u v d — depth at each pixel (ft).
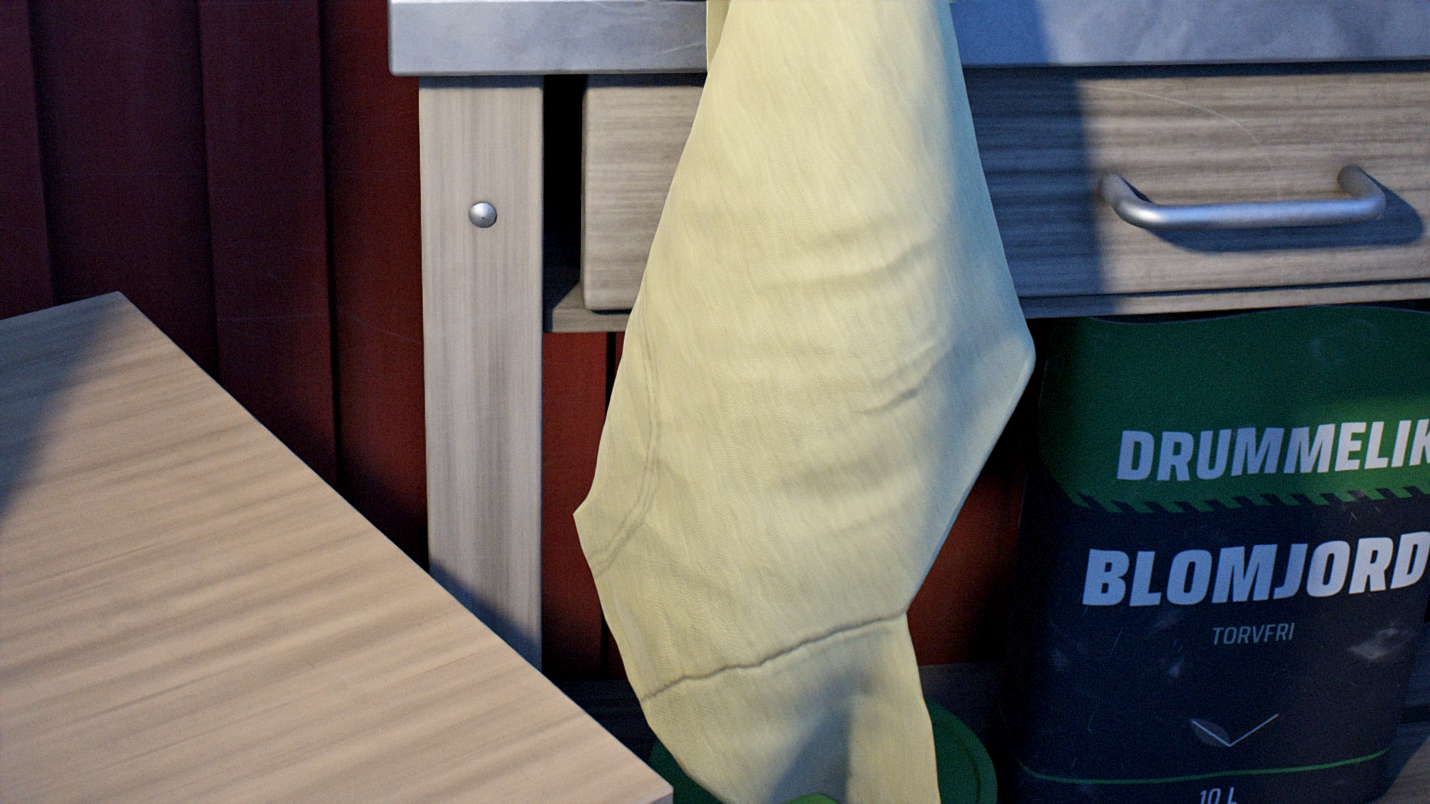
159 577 2.162
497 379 2.479
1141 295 2.528
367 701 1.958
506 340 2.463
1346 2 2.315
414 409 4.155
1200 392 3.427
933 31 2.039
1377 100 2.435
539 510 2.543
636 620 2.283
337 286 4.060
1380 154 2.458
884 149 2.011
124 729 1.902
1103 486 3.497
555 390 4.076
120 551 2.210
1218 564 3.528
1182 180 2.453
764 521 2.134
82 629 2.062
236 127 3.869
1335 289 2.543
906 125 2.016
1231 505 3.496
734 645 2.172
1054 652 3.625
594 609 4.245
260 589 2.146
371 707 1.949
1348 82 2.425
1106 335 3.431
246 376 4.033
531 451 2.513
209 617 2.092
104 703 1.941
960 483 2.174
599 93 2.378
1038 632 3.666
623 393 2.284
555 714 1.941
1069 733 3.661
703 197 2.121
